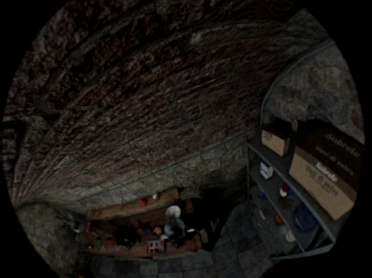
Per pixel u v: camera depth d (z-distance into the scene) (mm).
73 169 649
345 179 129
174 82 311
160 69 212
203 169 1241
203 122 887
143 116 469
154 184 1256
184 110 626
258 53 266
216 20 112
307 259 299
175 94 414
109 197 1297
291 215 494
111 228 1412
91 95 168
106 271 1244
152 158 1063
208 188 1422
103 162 831
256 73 467
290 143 587
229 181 1432
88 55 86
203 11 90
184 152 1097
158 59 176
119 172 1082
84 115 222
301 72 380
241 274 849
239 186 1541
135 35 98
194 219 1159
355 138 154
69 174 712
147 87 276
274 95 711
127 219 1498
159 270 1252
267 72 484
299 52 291
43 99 85
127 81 199
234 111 888
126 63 147
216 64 285
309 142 326
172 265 1299
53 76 73
